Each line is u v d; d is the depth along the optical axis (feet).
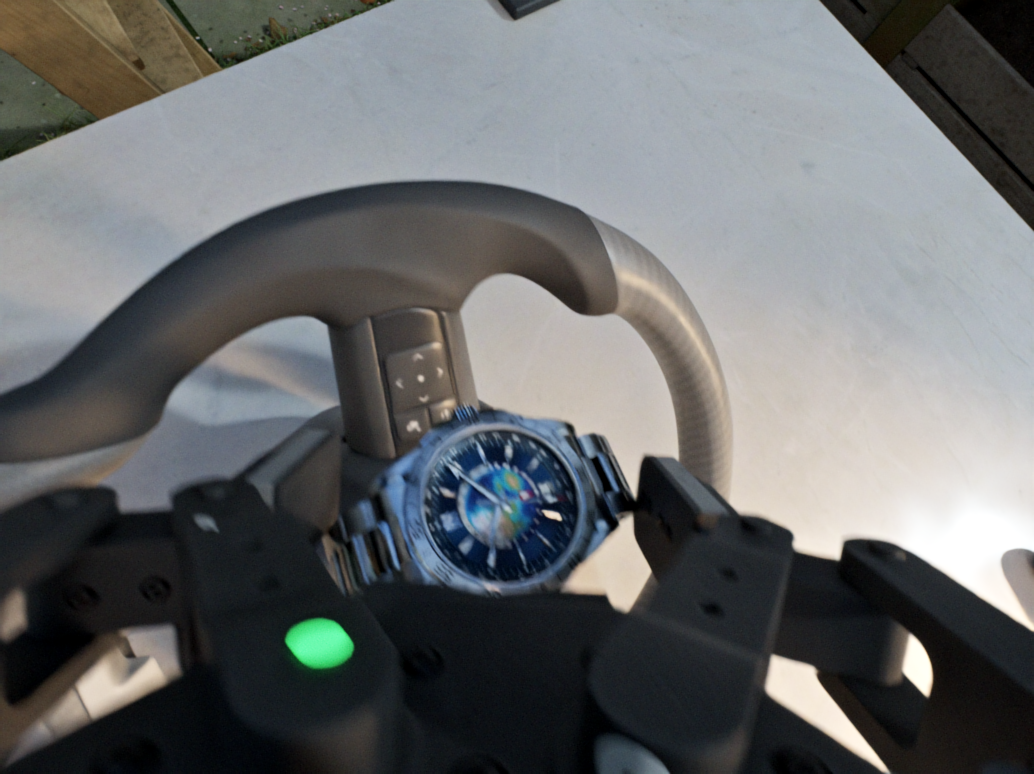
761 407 1.469
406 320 0.657
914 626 0.240
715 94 1.737
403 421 0.707
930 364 1.590
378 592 0.221
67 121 4.147
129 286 1.298
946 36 4.665
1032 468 1.550
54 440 0.541
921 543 1.436
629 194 1.586
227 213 1.383
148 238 1.335
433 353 0.689
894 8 4.763
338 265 0.596
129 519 0.286
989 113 4.726
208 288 0.561
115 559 0.262
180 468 1.210
